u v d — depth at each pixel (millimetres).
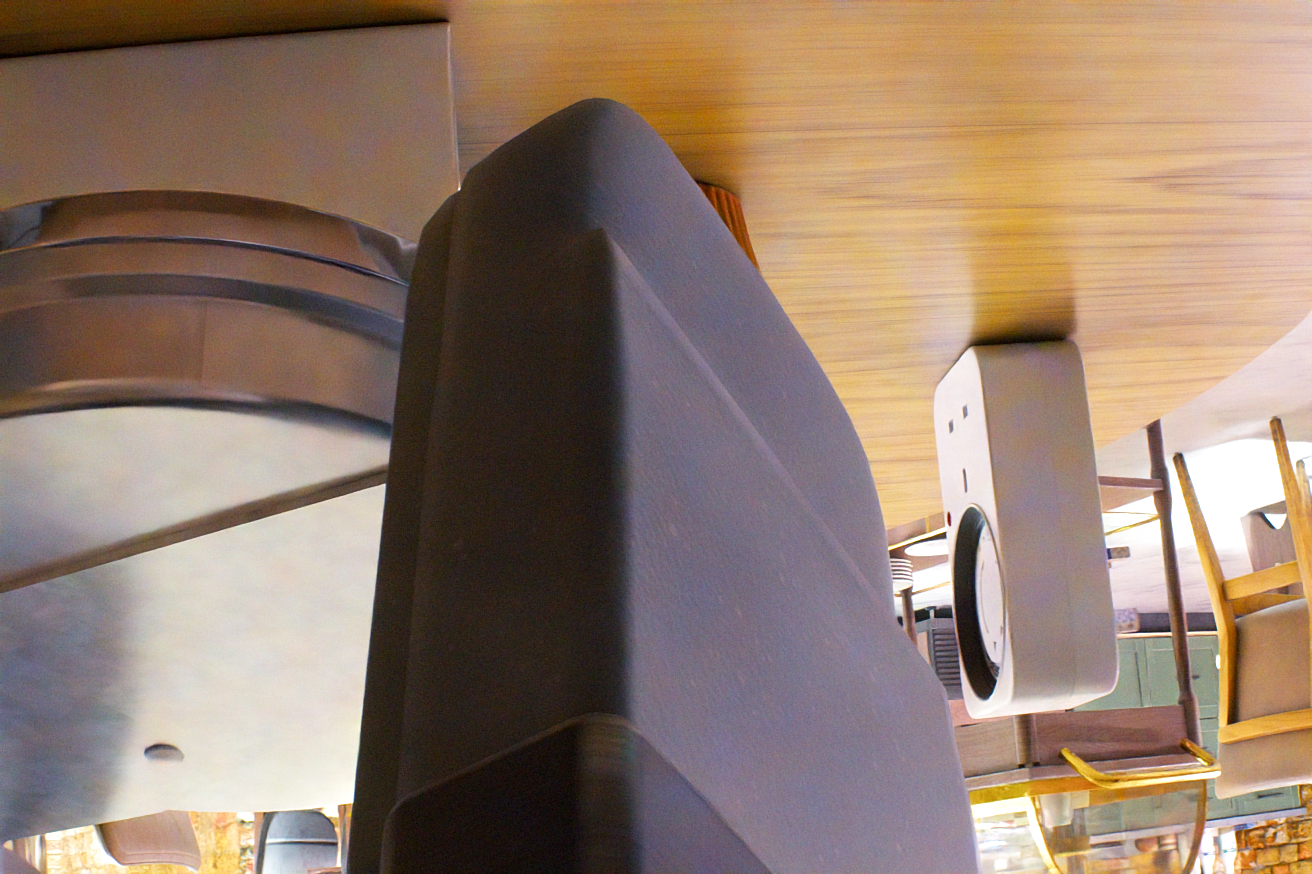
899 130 494
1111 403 813
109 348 120
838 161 512
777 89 462
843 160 511
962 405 715
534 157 97
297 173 398
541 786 66
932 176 529
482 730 71
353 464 126
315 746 161
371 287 126
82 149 396
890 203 547
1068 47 451
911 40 441
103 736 155
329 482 128
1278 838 8639
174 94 400
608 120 101
